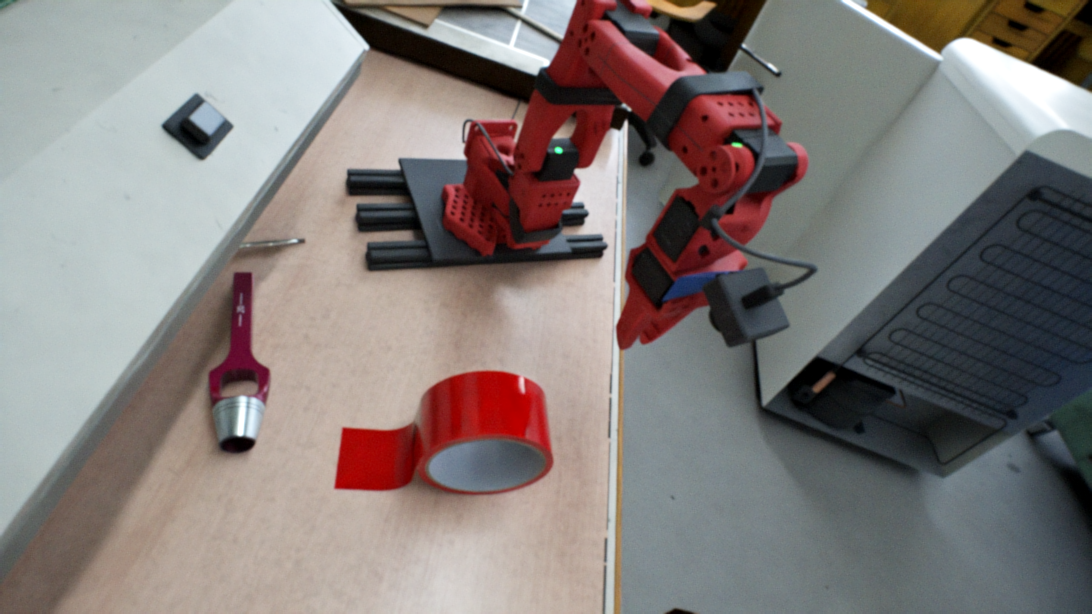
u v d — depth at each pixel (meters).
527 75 0.782
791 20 1.657
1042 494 1.775
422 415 0.399
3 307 0.198
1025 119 1.066
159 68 0.278
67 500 0.353
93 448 0.218
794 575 1.343
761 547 1.364
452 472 0.426
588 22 0.371
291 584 0.360
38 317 0.205
